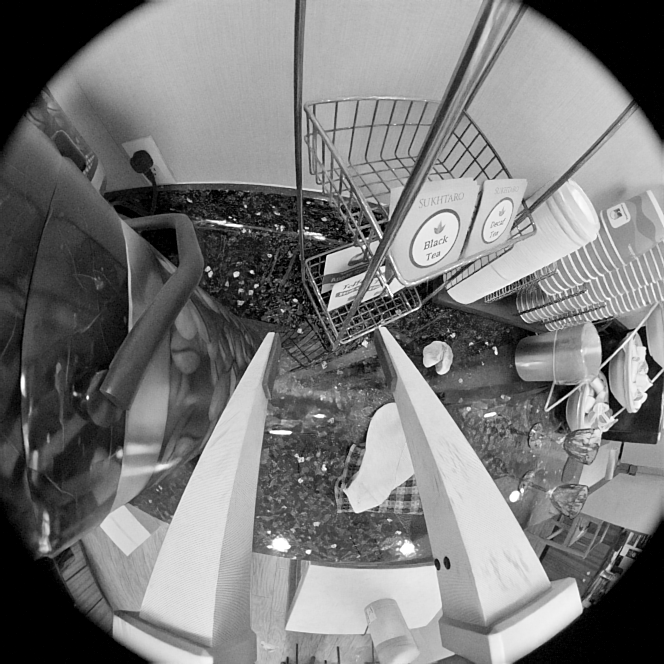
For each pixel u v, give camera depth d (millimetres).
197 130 211
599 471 405
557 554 868
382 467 354
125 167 251
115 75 76
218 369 121
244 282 400
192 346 93
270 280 405
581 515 720
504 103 120
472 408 400
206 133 219
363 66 129
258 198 342
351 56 119
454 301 397
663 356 153
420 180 59
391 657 136
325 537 330
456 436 52
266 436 358
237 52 109
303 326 396
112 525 768
